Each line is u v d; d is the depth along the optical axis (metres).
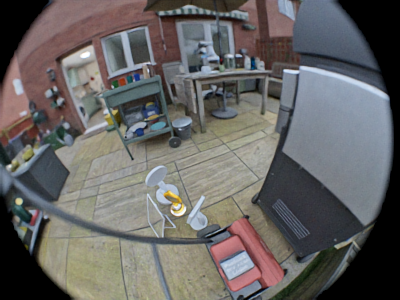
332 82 0.155
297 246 0.348
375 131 0.077
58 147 2.047
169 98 2.948
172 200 0.736
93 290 0.246
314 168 0.263
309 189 0.311
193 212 0.523
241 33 2.566
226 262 0.326
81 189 1.015
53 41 1.080
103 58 1.899
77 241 0.526
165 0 1.269
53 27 0.882
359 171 0.121
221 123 1.814
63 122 2.100
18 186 0.064
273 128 1.518
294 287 0.222
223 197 0.856
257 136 1.422
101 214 0.779
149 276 0.422
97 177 1.164
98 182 1.098
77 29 1.259
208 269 0.456
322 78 0.177
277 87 2.365
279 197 0.477
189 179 1.048
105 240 0.593
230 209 0.765
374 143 0.081
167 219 0.759
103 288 0.286
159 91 1.120
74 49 1.535
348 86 0.120
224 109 2.009
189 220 0.566
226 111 2.008
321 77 0.178
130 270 0.440
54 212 0.111
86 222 0.159
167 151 1.424
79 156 1.604
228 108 2.124
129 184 1.060
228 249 0.415
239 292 0.261
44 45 0.980
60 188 0.964
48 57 1.200
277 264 0.330
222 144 1.401
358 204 0.110
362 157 0.114
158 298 0.306
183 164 1.213
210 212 0.772
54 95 1.703
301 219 0.345
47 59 1.207
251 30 2.572
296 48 0.222
